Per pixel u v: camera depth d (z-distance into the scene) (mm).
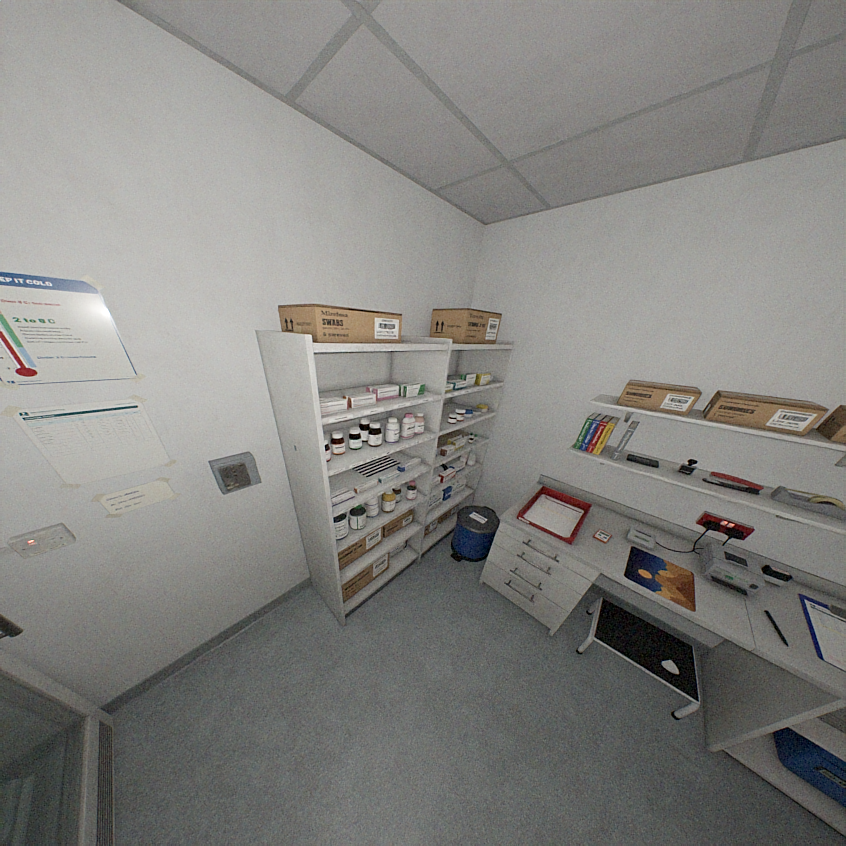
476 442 1715
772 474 1007
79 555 791
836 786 887
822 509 860
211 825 844
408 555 1746
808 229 798
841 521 831
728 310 951
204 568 1093
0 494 638
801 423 803
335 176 848
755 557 1102
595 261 1154
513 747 1037
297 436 921
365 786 931
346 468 939
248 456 978
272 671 1226
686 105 648
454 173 972
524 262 1341
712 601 946
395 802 902
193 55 574
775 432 832
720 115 671
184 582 1057
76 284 590
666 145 781
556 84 612
